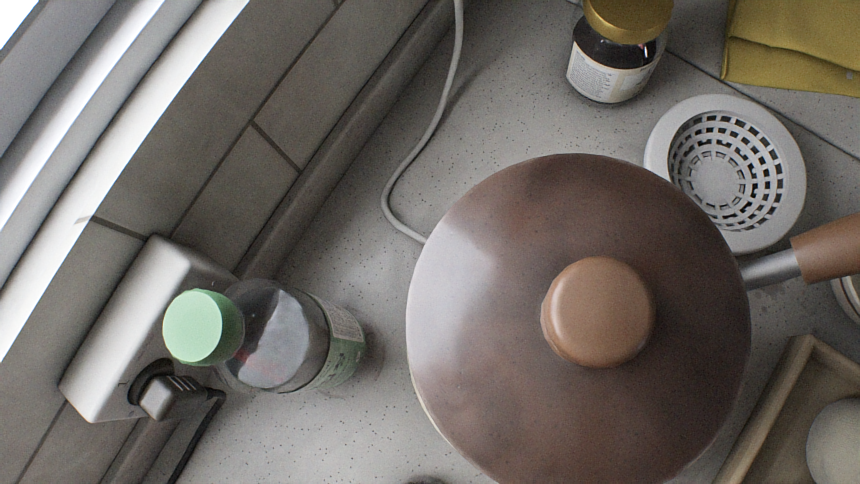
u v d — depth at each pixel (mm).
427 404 230
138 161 267
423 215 460
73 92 250
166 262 298
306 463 427
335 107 419
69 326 281
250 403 445
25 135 249
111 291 300
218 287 336
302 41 333
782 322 394
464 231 240
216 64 278
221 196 351
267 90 331
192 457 442
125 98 267
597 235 221
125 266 300
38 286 252
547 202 233
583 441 207
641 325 176
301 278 463
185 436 447
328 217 472
